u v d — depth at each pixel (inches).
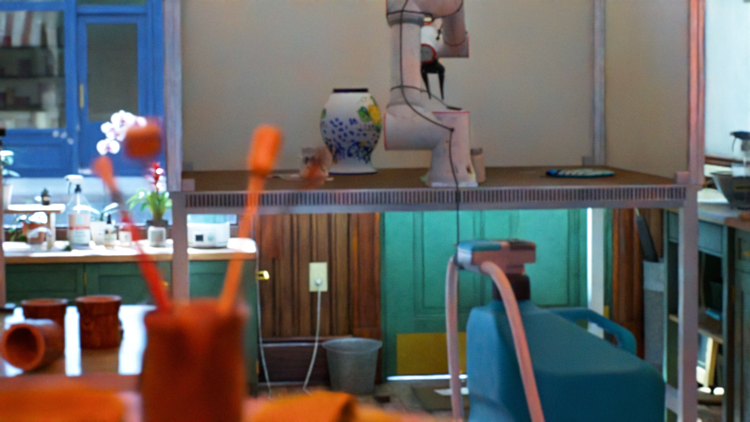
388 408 257.34
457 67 257.20
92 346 132.90
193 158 253.93
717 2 274.43
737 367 207.89
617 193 207.56
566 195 207.02
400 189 205.89
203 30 252.81
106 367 124.64
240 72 253.80
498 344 162.64
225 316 55.28
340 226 276.26
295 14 254.09
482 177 214.60
